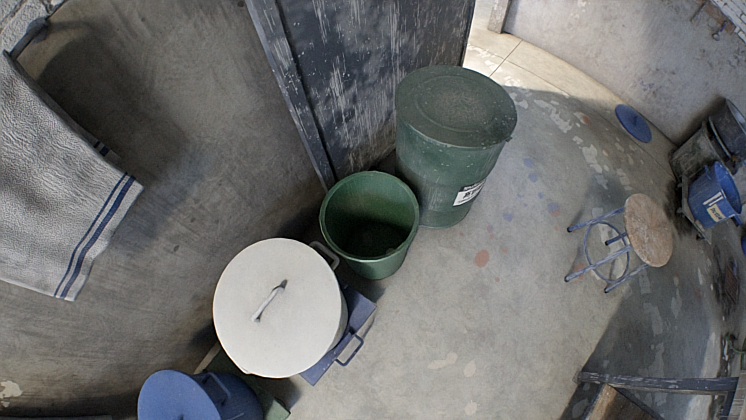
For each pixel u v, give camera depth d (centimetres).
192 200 62.4
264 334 67.2
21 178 17.2
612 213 87.8
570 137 140.4
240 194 77.4
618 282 96.0
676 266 105.6
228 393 67.1
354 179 90.8
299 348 65.9
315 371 93.1
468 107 72.9
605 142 138.8
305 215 118.5
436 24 94.7
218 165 63.8
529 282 112.2
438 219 113.5
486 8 205.1
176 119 45.9
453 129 69.9
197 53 40.3
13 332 22.5
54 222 25.4
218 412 60.1
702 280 99.2
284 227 109.6
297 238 124.3
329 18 55.3
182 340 87.0
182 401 60.4
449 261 118.2
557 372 96.6
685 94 103.1
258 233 96.6
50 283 27.6
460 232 122.6
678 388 39.8
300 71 60.9
